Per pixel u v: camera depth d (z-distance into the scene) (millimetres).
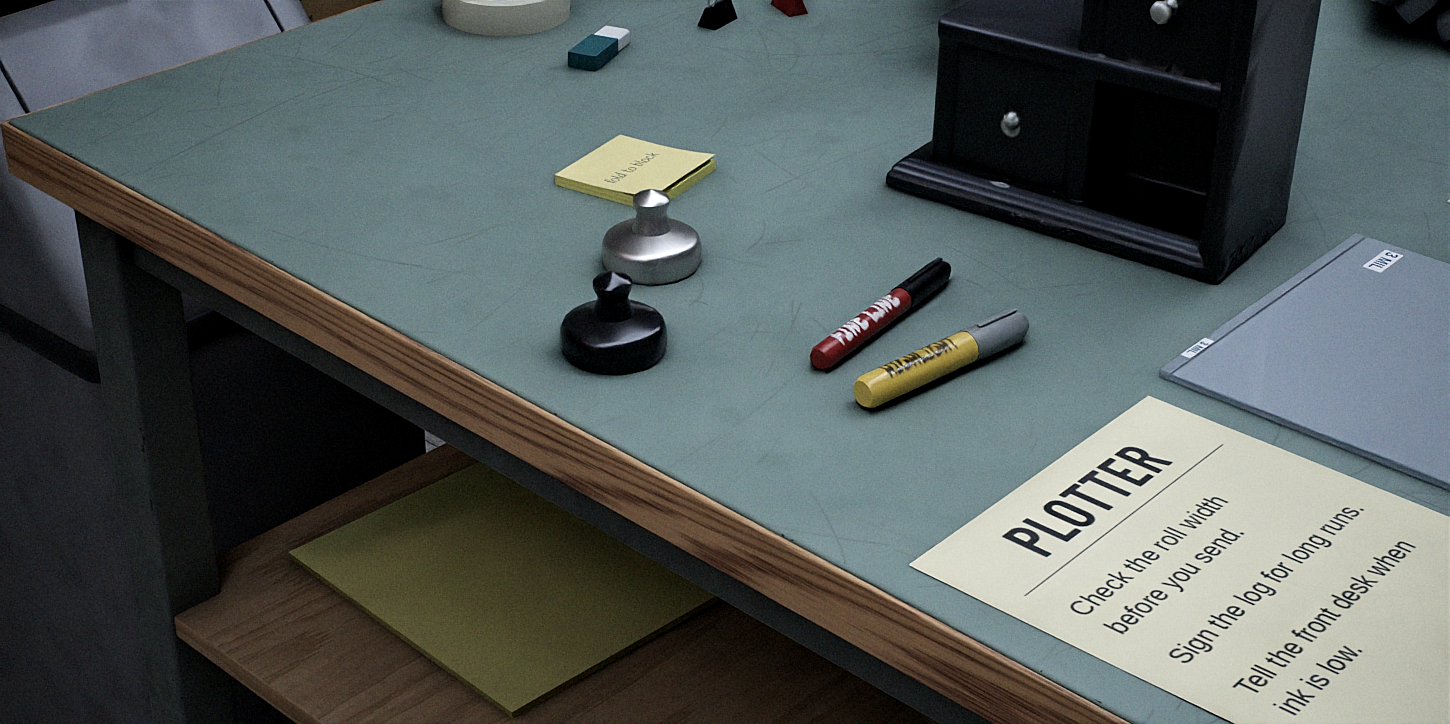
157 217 1401
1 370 1899
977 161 1399
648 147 1461
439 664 1633
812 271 1323
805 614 1084
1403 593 1040
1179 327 1266
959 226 1377
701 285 1306
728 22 1678
